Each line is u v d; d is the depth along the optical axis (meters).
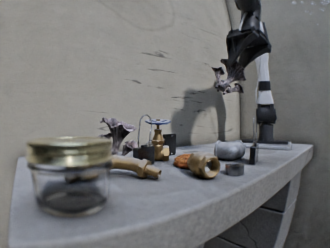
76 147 0.160
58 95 0.536
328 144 0.515
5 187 0.464
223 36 0.902
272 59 0.753
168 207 0.195
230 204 0.224
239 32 0.414
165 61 0.711
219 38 0.882
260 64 0.587
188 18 0.775
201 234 0.199
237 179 0.274
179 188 0.256
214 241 0.777
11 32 0.456
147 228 0.162
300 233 0.577
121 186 0.272
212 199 0.209
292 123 0.687
